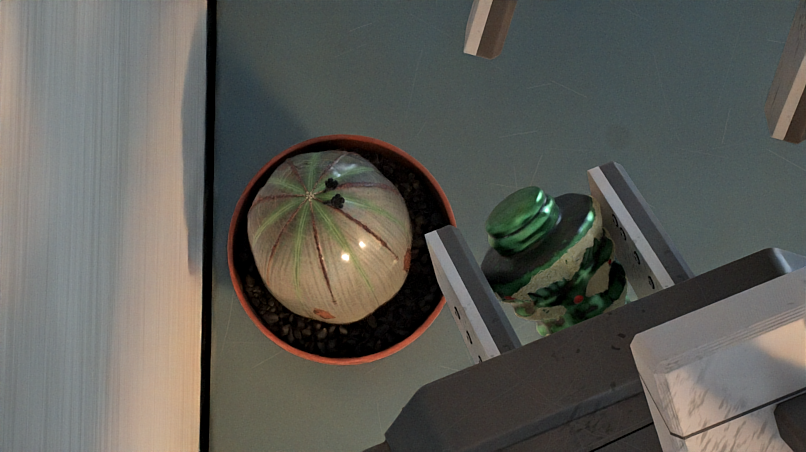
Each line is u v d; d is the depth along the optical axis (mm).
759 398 369
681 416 367
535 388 498
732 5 884
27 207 453
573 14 882
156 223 698
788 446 373
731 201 867
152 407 687
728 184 868
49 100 482
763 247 863
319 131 872
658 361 365
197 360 844
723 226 865
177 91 766
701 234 864
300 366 853
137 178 647
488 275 560
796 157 871
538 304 554
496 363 505
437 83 876
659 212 866
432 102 875
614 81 877
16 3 440
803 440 357
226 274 860
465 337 558
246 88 876
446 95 875
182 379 784
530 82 877
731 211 866
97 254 560
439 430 496
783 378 369
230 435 847
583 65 878
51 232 485
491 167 869
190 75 815
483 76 877
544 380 499
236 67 877
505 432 491
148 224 676
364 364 853
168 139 736
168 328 735
